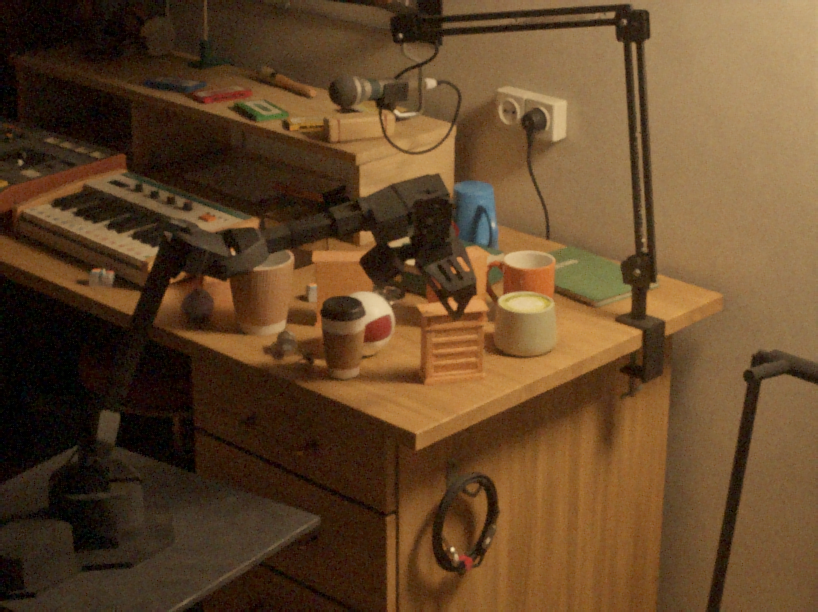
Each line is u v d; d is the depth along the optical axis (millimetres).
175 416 3356
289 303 3045
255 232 2502
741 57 2968
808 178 2940
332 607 2866
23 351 4152
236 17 3780
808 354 3027
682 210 3130
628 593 3240
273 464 2884
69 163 3508
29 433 4334
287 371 2797
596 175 3239
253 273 2872
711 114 3038
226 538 2584
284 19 3683
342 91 2963
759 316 3076
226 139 3817
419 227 2555
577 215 3293
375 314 2811
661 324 2958
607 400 3045
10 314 4100
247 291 2890
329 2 3583
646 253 2942
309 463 2813
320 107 3483
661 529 3346
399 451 2702
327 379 2771
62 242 3242
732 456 3191
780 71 2924
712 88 3023
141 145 3661
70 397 3840
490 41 3327
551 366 2815
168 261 2458
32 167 3480
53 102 3950
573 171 3273
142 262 3078
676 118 3089
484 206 3196
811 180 2937
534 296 2886
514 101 3279
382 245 2582
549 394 2927
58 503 2526
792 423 3085
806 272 2989
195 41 3888
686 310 3019
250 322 2914
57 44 3915
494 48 3325
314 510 2834
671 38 3053
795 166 2951
